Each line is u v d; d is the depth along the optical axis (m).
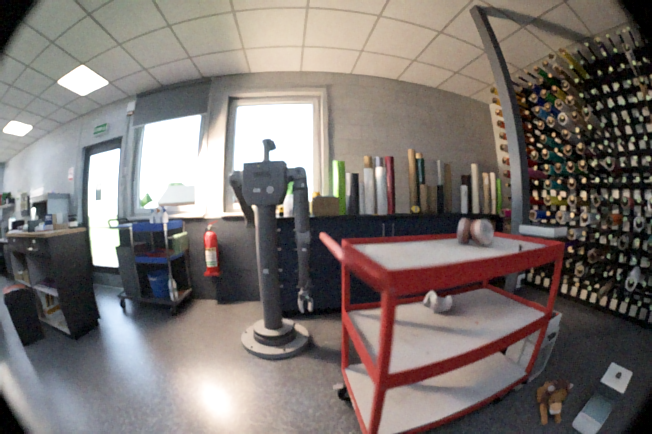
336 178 2.369
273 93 2.461
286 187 1.671
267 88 2.414
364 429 0.667
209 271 2.327
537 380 0.802
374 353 0.723
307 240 1.582
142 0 0.739
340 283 2.202
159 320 1.800
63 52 0.656
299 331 1.828
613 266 0.933
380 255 0.825
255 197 1.590
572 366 0.729
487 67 1.885
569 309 1.429
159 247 2.371
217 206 2.439
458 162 2.819
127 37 1.066
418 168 2.450
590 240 1.385
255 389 1.130
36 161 1.760
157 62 1.655
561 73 1.051
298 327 1.898
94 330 1.254
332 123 2.561
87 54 0.938
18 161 1.550
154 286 2.000
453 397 0.750
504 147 2.155
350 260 0.555
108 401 0.621
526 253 0.618
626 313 0.705
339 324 2.042
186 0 0.959
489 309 0.922
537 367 0.795
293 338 1.691
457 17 1.235
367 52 2.038
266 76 2.410
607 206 1.024
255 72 2.369
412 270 0.552
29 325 0.592
